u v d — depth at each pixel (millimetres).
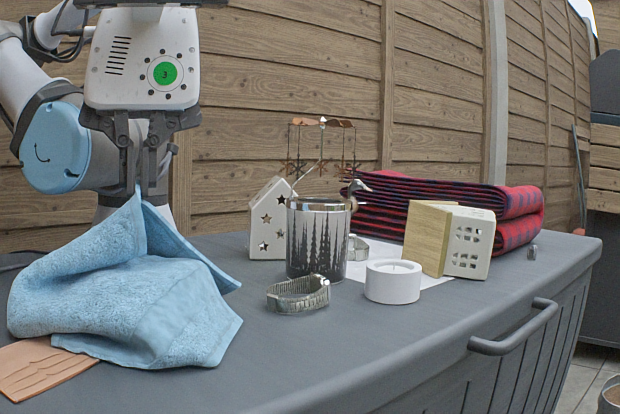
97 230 368
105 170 460
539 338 674
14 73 443
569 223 2631
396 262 545
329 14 1125
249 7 967
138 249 374
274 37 1026
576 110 2533
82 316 317
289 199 570
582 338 1455
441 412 473
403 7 1304
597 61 1349
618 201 1310
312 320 450
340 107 1179
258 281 570
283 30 1039
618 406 743
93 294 335
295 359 364
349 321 450
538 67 2061
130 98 378
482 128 1677
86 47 754
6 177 688
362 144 1254
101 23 370
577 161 2433
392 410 404
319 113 1136
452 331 432
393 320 454
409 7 1328
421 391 434
